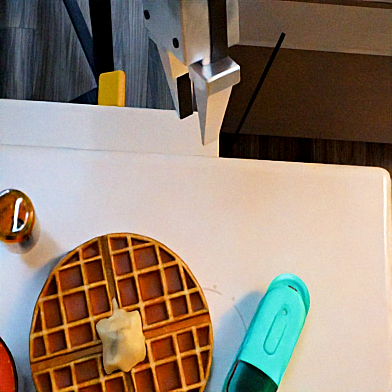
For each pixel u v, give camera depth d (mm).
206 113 519
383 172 764
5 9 1670
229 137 1662
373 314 734
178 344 698
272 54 1039
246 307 724
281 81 1233
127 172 738
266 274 732
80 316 696
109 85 803
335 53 1121
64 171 732
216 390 707
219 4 483
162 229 730
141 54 1679
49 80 1649
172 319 697
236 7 493
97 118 761
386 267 744
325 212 748
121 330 670
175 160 746
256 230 739
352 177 757
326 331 727
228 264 730
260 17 994
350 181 756
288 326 690
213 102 514
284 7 965
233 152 1657
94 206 729
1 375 567
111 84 802
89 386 683
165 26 500
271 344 681
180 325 704
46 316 693
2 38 1657
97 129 759
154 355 695
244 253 733
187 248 729
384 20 990
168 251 709
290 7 965
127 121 764
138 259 710
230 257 731
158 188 737
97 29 1153
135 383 685
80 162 735
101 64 1284
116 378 687
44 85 1646
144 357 693
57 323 693
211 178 744
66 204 727
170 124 767
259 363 677
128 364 681
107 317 695
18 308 705
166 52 539
